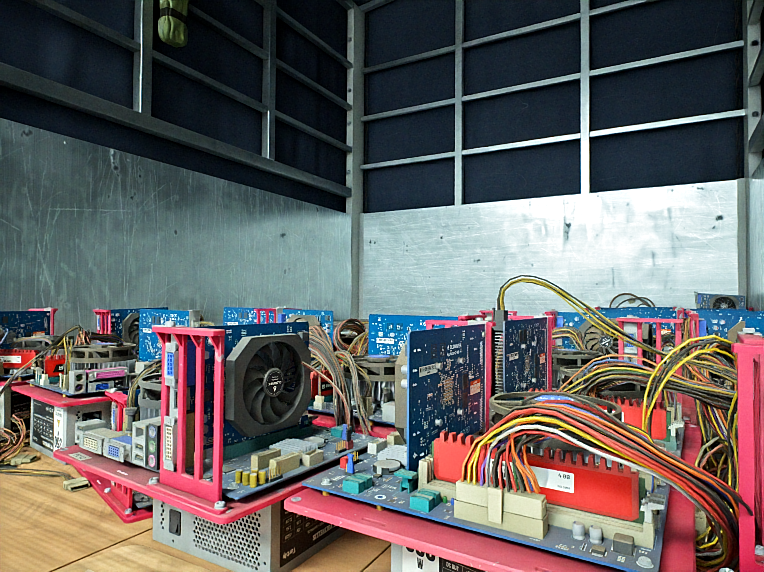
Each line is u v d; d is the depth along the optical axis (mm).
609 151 2144
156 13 1669
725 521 244
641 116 2084
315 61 2421
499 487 299
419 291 2495
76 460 433
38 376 768
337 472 383
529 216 2239
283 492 365
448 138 2497
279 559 415
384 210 2681
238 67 1999
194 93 1811
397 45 2665
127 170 1521
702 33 1981
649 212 2007
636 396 500
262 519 411
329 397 648
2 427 787
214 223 1814
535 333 604
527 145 2255
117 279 1491
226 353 415
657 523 292
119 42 1513
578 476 299
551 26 2229
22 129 1272
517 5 2353
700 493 234
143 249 1566
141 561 431
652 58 2017
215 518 326
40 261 1307
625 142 2111
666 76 2046
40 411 751
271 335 434
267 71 2078
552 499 306
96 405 721
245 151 1951
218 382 337
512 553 279
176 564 427
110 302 1472
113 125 1533
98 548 462
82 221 1402
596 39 2184
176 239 1672
